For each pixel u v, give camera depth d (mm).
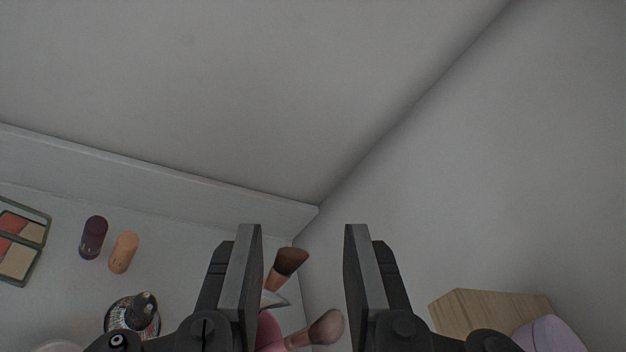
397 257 417
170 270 452
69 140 381
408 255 404
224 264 101
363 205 487
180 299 436
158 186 448
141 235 458
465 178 367
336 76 395
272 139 446
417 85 428
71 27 294
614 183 253
